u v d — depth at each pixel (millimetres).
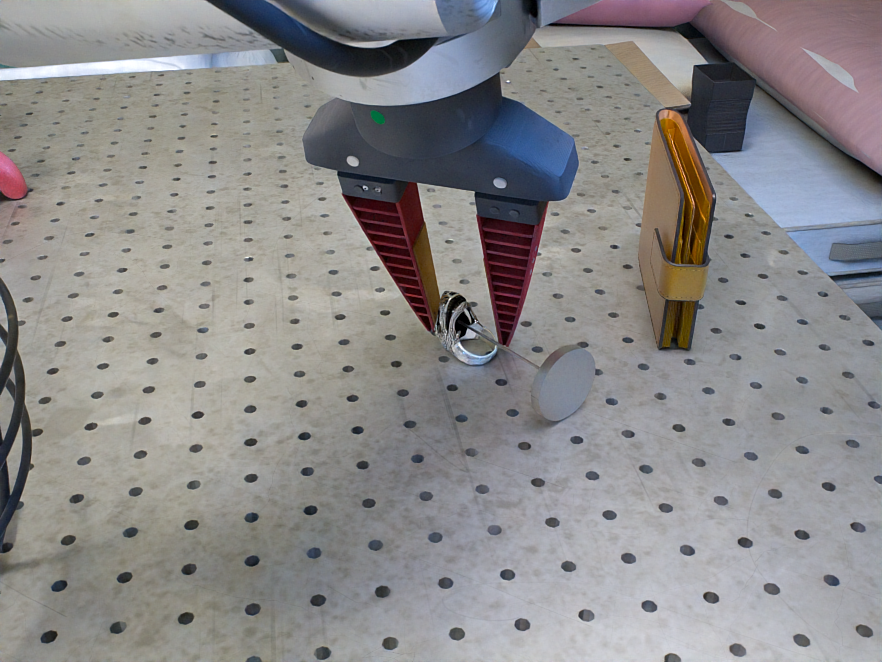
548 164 391
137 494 439
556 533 411
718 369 507
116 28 205
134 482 438
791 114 1608
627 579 390
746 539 409
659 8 1549
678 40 1576
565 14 334
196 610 378
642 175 702
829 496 429
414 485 436
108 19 201
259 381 500
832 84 1439
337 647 364
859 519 417
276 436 464
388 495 431
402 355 519
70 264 600
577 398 474
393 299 565
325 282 581
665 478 439
